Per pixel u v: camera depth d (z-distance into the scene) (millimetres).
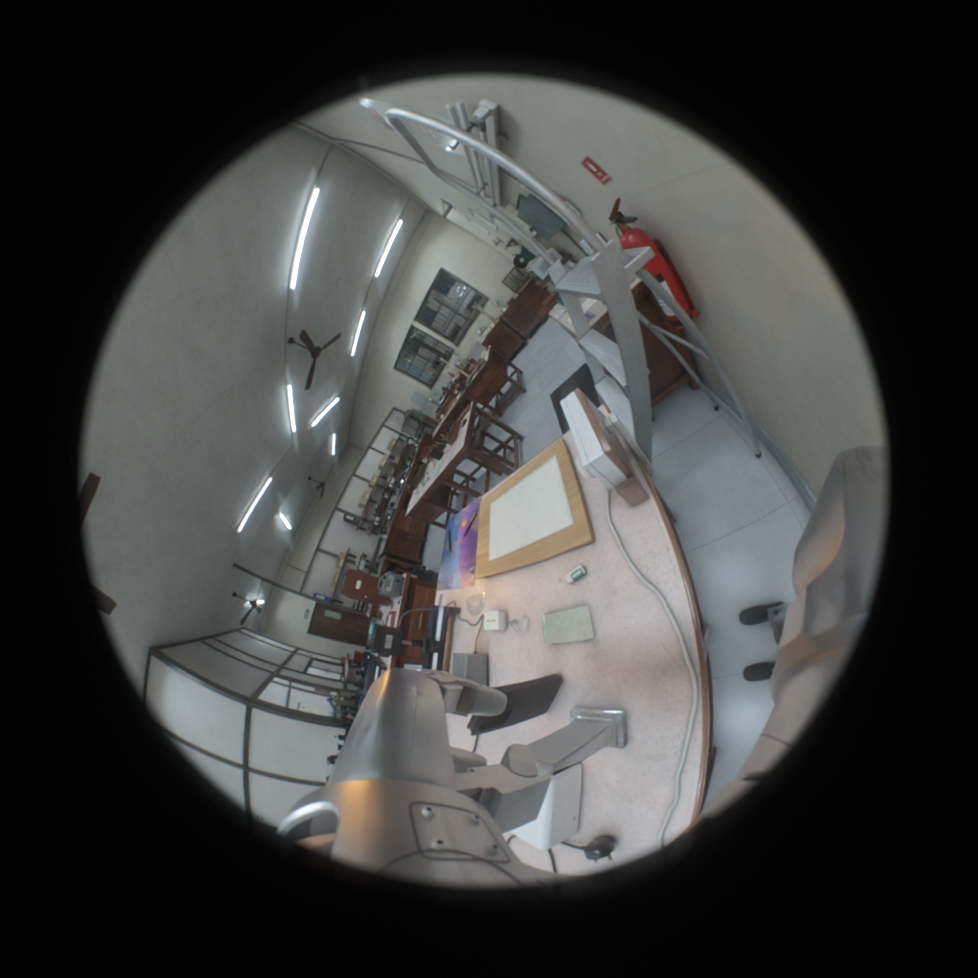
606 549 328
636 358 352
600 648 249
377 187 994
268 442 2458
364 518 4191
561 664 284
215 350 832
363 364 5065
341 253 1569
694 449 826
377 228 1699
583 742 124
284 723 826
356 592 1354
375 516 4171
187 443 878
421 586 1406
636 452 327
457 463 1952
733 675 284
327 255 1395
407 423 6363
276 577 4122
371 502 4492
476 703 101
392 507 4340
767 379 300
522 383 3329
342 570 3355
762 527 431
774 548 359
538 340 3589
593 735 134
